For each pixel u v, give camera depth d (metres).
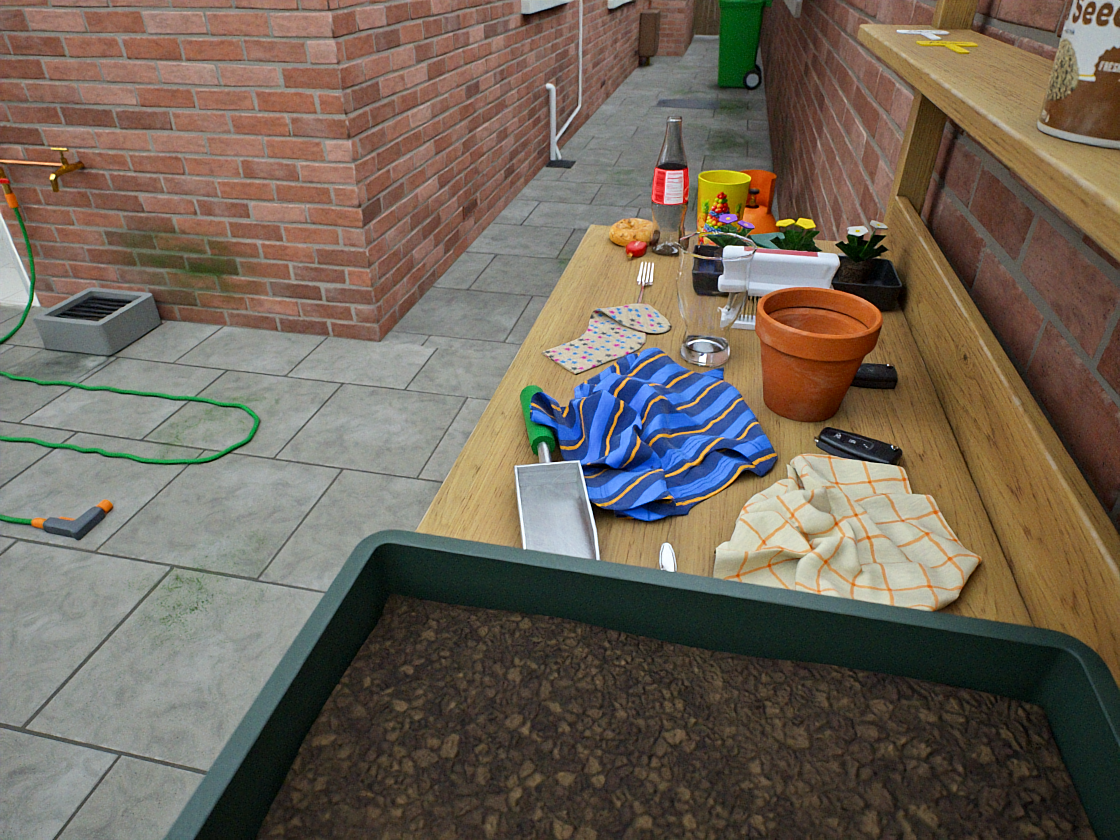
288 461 2.158
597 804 0.340
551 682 0.393
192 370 2.623
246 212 2.624
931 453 0.723
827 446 0.721
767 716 0.379
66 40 2.421
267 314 2.849
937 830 0.330
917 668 0.393
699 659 0.412
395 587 0.451
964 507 0.653
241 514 1.954
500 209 4.150
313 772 0.351
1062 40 0.425
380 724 0.372
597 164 5.096
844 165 2.051
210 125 2.473
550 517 0.639
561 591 0.421
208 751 1.377
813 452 0.725
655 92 7.611
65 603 1.689
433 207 3.170
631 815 0.333
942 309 0.838
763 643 0.408
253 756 0.323
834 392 0.744
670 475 0.689
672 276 1.113
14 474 2.107
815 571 0.569
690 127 6.126
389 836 0.325
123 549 1.840
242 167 2.530
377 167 2.619
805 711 0.380
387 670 0.402
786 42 5.166
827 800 0.340
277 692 0.343
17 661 1.552
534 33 4.422
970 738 0.366
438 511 0.651
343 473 2.104
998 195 0.892
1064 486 0.522
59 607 1.679
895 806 0.339
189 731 1.412
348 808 0.336
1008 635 0.370
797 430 0.758
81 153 2.639
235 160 2.523
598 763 0.358
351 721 0.373
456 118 3.320
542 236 3.826
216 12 2.268
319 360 2.681
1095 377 0.628
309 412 2.384
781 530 0.597
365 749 0.360
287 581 1.745
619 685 0.394
